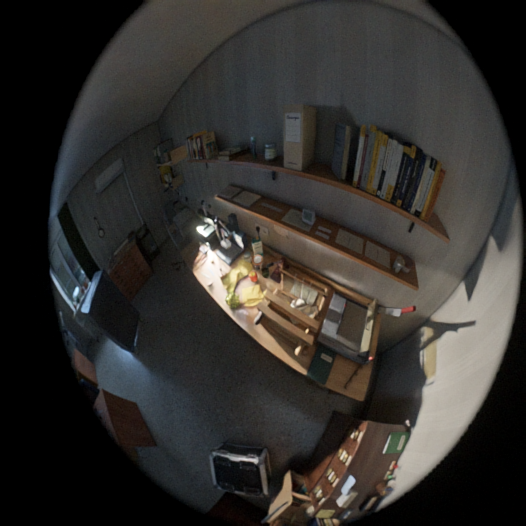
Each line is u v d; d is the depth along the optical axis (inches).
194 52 17.95
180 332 59.97
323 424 34.43
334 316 36.77
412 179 13.96
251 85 26.18
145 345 45.79
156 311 64.54
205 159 39.43
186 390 38.75
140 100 21.55
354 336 31.94
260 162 29.23
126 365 28.23
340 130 19.30
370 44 9.75
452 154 9.85
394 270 23.19
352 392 23.28
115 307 31.62
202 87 32.36
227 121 36.15
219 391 43.50
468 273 12.67
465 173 8.59
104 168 31.56
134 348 37.28
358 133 21.43
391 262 24.95
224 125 37.59
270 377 51.42
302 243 45.22
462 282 14.68
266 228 51.09
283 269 38.30
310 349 32.92
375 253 26.89
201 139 35.63
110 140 23.37
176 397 33.79
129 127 34.53
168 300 72.46
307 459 22.29
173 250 105.79
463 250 13.43
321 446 23.57
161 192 95.94
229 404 40.01
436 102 7.86
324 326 35.03
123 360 28.83
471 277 11.09
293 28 13.61
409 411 13.29
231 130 37.34
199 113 40.09
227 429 30.81
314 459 19.52
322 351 31.65
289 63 19.51
